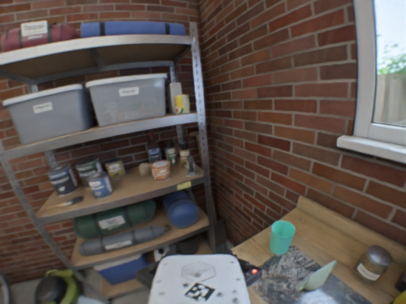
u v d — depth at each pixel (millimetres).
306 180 574
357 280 249
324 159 486
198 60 674
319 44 386
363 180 360
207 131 1274
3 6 389
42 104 473
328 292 251
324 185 499
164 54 823
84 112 623
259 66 661
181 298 97
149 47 677
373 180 330
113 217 849
